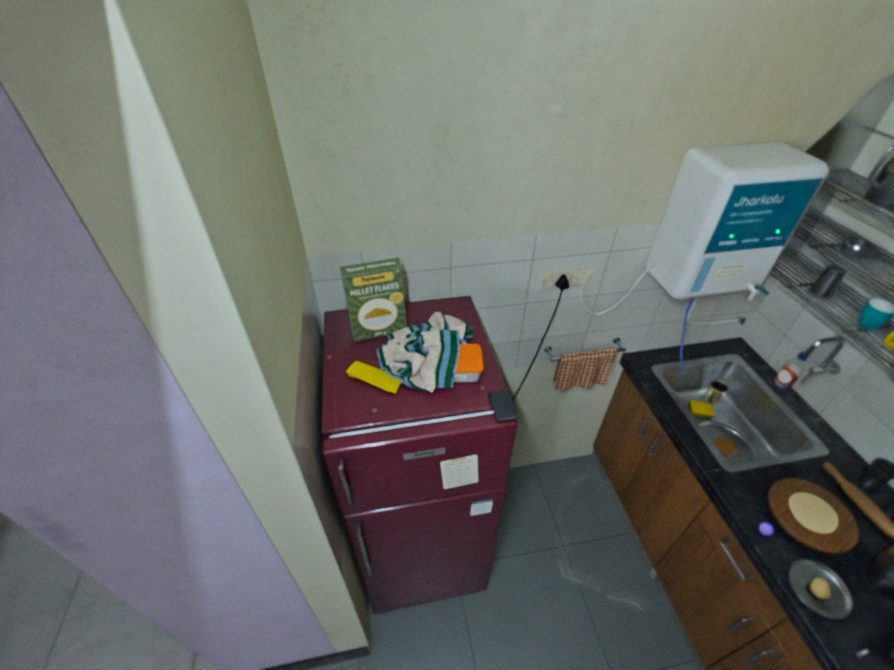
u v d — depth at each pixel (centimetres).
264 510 101.9
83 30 41.9
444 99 120.1
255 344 72.8
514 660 188.3
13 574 211.7
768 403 188.6
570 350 197.9
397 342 136.1
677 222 151.2
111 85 45.0
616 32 117.3
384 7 104.5
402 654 189.5
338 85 113.3
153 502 92.0
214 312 64.8
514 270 162.7
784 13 122.0
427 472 127.8
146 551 104.0
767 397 188.8
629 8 114.2
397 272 130.8
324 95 114.1
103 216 53.1
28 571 212.8
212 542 106.9
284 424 85.7
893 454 155.6
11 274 55.6
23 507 85.4
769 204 136.8
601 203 150.9
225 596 127.7
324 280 150.3
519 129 129.2
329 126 119.2
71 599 204.1
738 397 203.9
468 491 139.6
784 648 137.8
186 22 59.1
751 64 129.5
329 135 120.7
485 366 135.2
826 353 174.8
